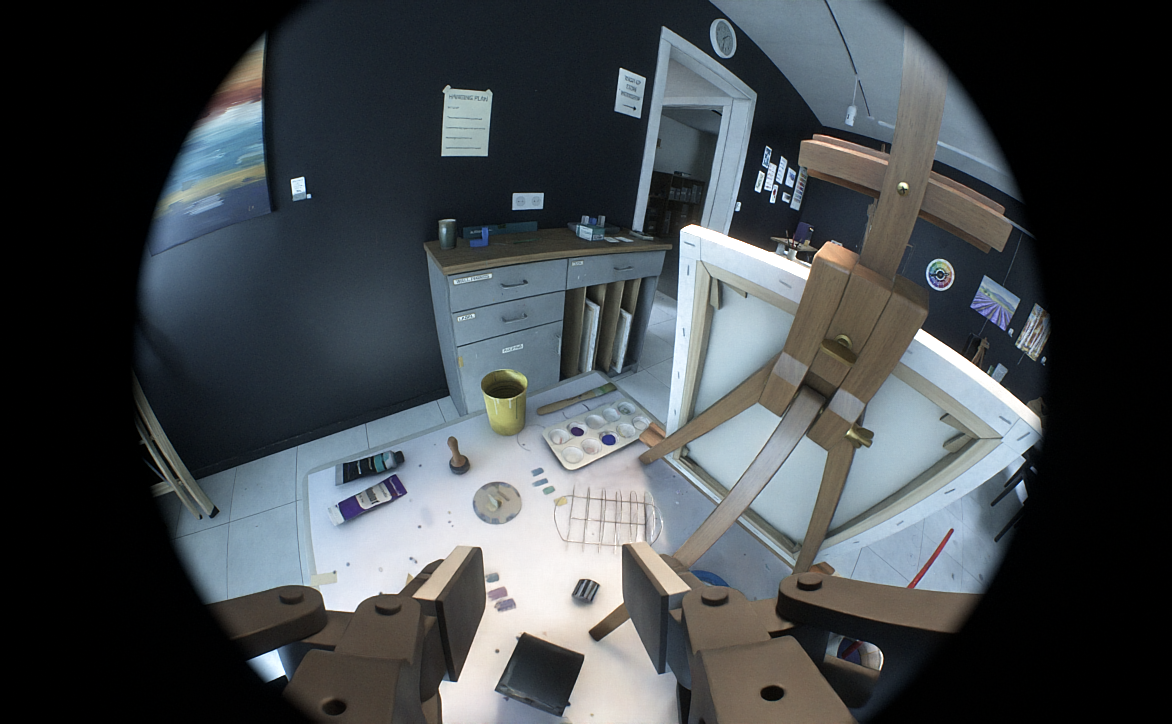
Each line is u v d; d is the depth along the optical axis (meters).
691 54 1.329
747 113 1.917
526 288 1.197
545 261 1.184
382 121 0.805
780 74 1.863
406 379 1.467
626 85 1.283
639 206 1.810
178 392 0.601
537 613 0.331
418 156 0.975
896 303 0.103
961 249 1.896
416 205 1.084
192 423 0.685
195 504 0.637
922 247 2.341
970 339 1.582
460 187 1.159
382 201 0.984
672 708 0.224
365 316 1.174
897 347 0.111
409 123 0.874
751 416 0.306
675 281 3.850
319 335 1.058
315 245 0.884
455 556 0.066
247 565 0.595
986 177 1.242
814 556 0.269
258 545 0.687
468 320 1.107
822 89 1.836
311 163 0.717
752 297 0.231
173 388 0.576
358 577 0.308
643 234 1.570
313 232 0.855
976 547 0.781
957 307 2.118
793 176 2.921
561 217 1.556
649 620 0.053
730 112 2.049
